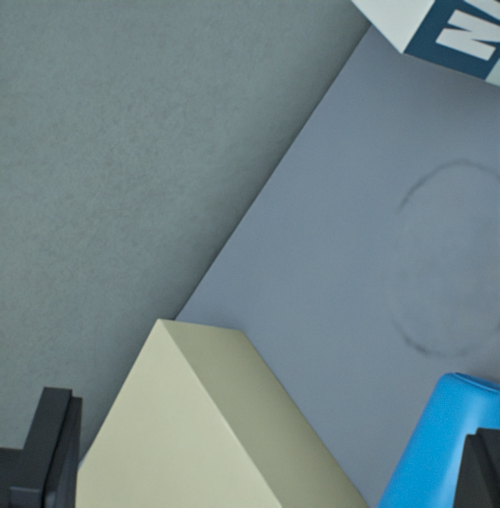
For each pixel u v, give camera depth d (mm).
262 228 897
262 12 807
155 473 830
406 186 791
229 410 795
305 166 870
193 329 864
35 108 792
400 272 784
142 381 858
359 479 785
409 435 758
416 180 785
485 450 235
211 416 793
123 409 871
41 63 771
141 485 841
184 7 782
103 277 914
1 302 893
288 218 876
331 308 828
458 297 744
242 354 866
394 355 777
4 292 888
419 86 795
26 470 209
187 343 843
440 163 771
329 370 821
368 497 777
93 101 805
